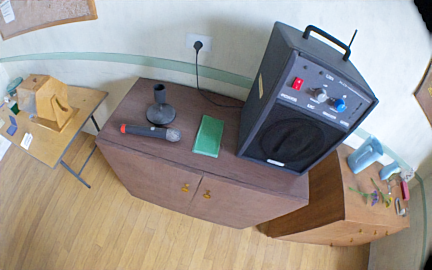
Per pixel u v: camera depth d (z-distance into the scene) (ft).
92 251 3.659
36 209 4.139
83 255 3.571
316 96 0.958
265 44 1.785
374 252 2.298
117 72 3.086
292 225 2.910
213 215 3.254
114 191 4.617
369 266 2.168
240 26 1.731
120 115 2.395
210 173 1.934
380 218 1.278
